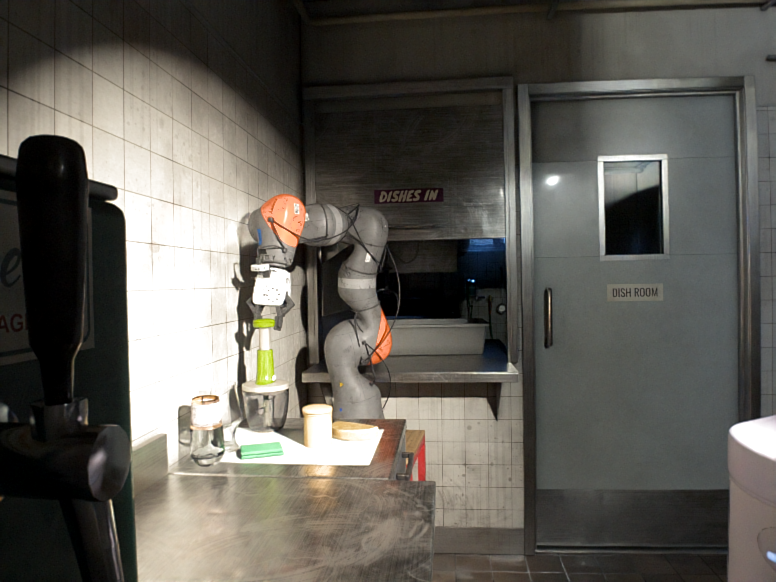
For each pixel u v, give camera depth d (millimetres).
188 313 1342
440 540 2415
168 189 1252
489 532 2393
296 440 1426
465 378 2122
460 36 2389
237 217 1675
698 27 2283
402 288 6436
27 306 236
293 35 2352
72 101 921
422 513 962
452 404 2407
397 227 2350
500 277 6317
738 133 2301
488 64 2378
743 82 2256
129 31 1094
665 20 2297
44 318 234
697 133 2345
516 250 2339
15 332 284
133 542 388
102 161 1005
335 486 1099
